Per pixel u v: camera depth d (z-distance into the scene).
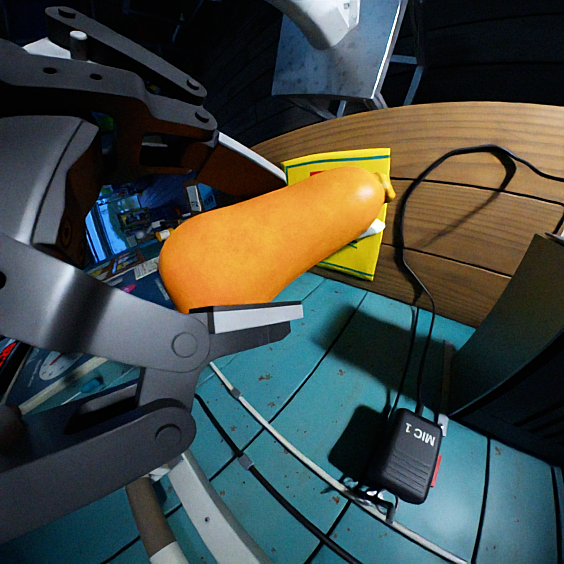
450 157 0.166
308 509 0.100
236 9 0.534
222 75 1.035
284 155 0.375
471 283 0.222
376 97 0.290
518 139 0.085
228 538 0.068
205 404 0.204
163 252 0.063
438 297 0.283
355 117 0.228
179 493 0.098
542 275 0.067
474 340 0.156
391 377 0.215
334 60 0.257
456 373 0.168
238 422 0.192
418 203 0.240
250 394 0.228
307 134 0.307
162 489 0.112
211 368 0.273
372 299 0.382
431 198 0.219
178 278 0.060
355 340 0.290
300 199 0.053
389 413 0.172
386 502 0.075
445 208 0.210
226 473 0.136
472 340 0.161
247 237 0.056
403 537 0.058
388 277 0.352
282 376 0.250
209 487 0.114
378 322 0.317
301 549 0.068
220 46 0.834
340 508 0.096
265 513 0.100
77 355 0.272
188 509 0.087
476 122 0.114
